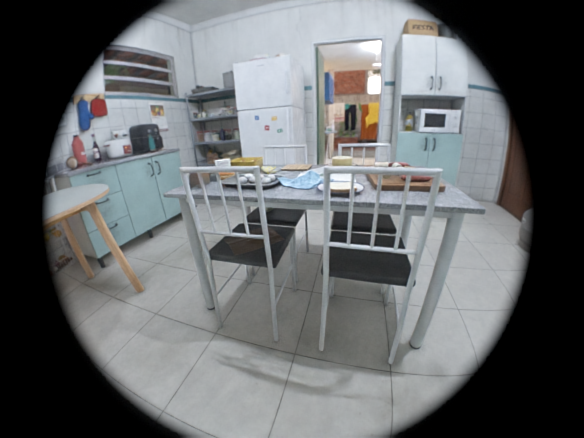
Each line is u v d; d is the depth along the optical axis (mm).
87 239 1567
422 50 2014
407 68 2133
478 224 2111
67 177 1361
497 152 2457
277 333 1045
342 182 932
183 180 826
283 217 1378
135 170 1932
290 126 2430
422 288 1340
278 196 832
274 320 1011
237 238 1140
